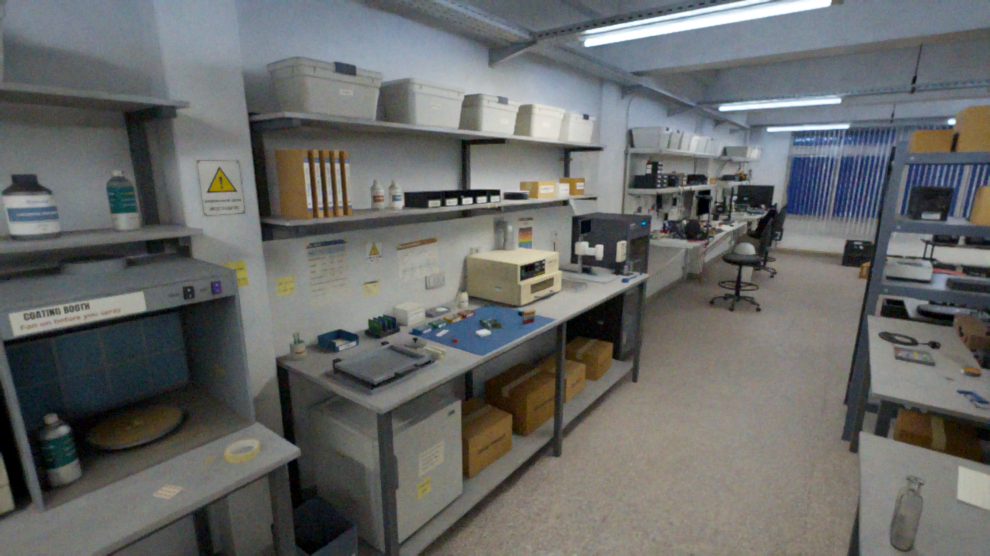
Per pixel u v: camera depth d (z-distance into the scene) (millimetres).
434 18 2536
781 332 4986
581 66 3413
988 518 1247
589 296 2974
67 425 1162
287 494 1360
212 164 1627
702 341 4714
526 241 3428
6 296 1062
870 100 5787
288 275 1987
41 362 1360
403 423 1932
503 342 2169
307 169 1755
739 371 4012
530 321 2440
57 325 1062
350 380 1745
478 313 2606
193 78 1549
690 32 3709
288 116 1610
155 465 1261
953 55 5291
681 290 6722
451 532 2217
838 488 2536
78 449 1313
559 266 3885
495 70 3003
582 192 3603
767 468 2704
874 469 1450
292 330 2037
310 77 1682
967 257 8107
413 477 1950
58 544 996
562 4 3518
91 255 1517
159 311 1604
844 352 4442
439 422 2036
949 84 4209
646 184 4809
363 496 1907
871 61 5717
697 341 4714
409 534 1980
